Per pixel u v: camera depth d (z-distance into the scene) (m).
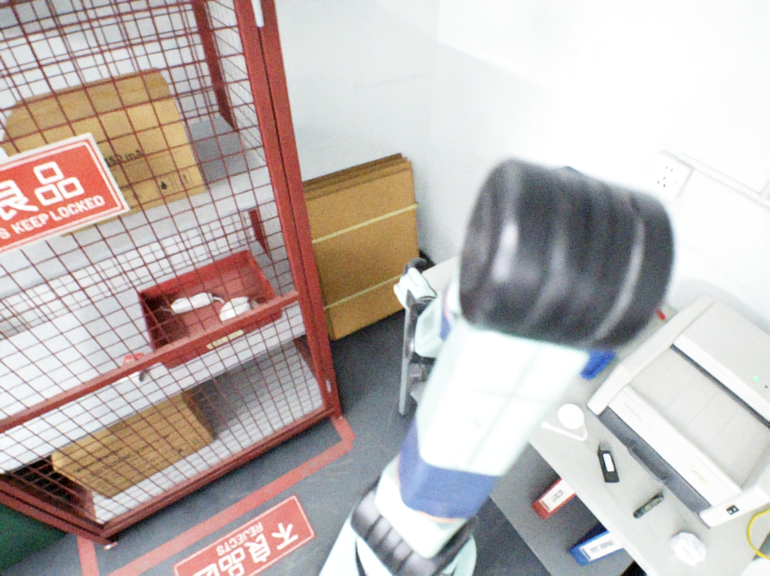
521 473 1.281
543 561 1.103
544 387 0.244
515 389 0.248
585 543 1.024
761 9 0.626
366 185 1.525
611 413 0.752
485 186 0.235
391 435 1.543
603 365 0.874
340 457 1.481
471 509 0.348
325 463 1.463
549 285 0.187
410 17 1.273
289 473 1.435
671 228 0.187
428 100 1.536
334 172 1.494
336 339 1.834
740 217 0.813
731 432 0.650
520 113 1.219
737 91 0.722
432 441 0.299
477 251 0.216
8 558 1.138
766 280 0.812
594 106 1.005
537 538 1.146
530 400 0.253
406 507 0.359
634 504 0.690
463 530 0.408
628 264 0.182
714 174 0.808
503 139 1.323
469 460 0.302
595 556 1.004
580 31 0.948
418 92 1.486
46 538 1.192
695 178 0.865
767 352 0.711
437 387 0.306
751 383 0.664
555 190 0.187
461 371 0.251
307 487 1.403
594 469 0.736
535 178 0.189
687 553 0.604
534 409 0.258
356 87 1.332
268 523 1.316
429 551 0.376
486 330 0.237
